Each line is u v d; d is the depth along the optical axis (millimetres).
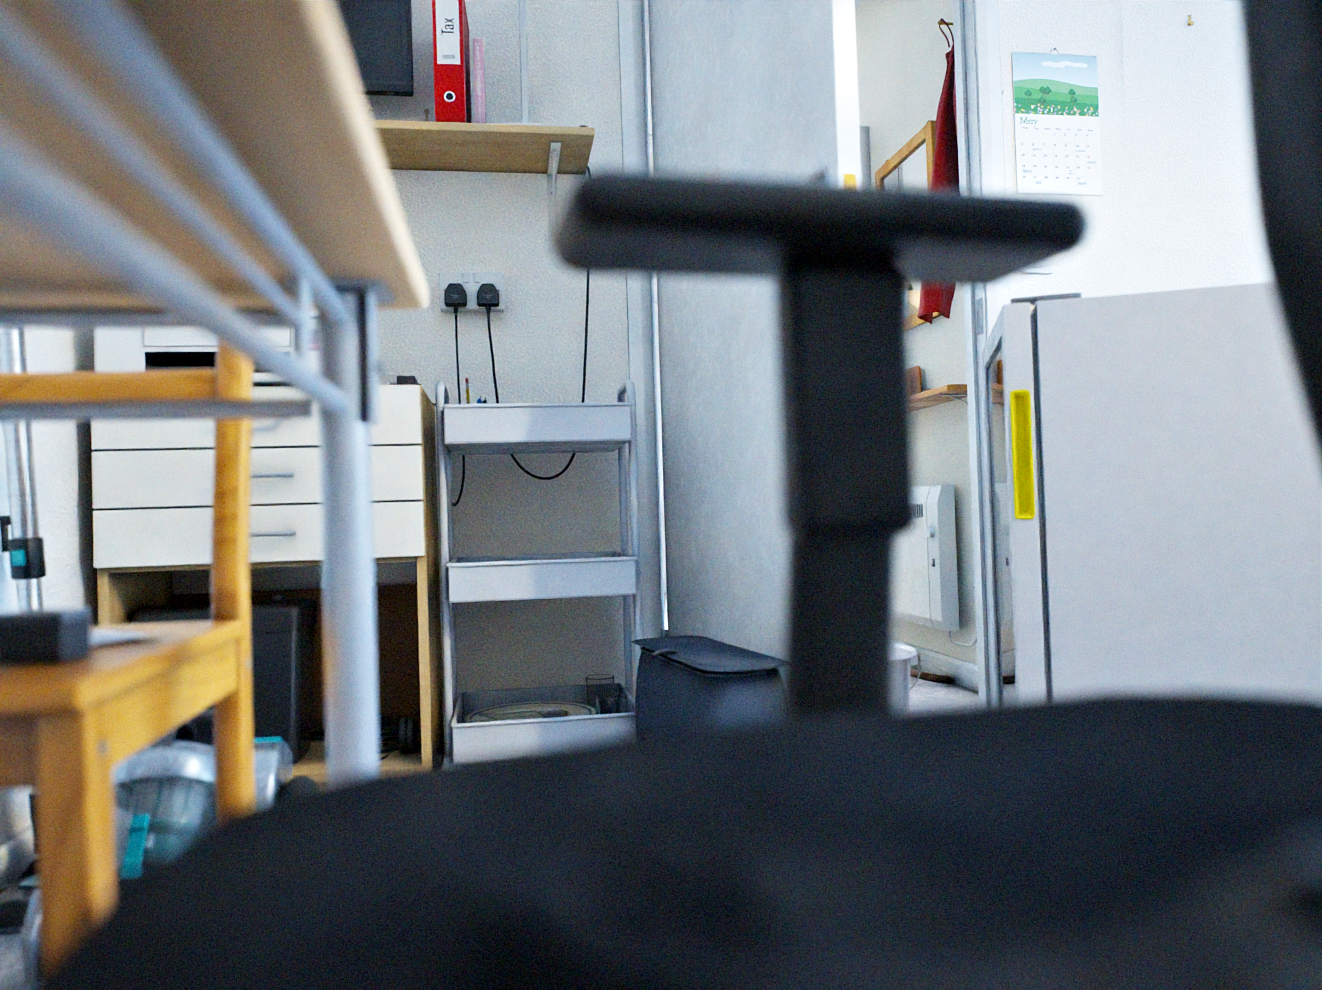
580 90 2201
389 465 1752
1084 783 247
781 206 396
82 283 684
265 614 1782
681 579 2100
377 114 2126
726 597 1861
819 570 430
